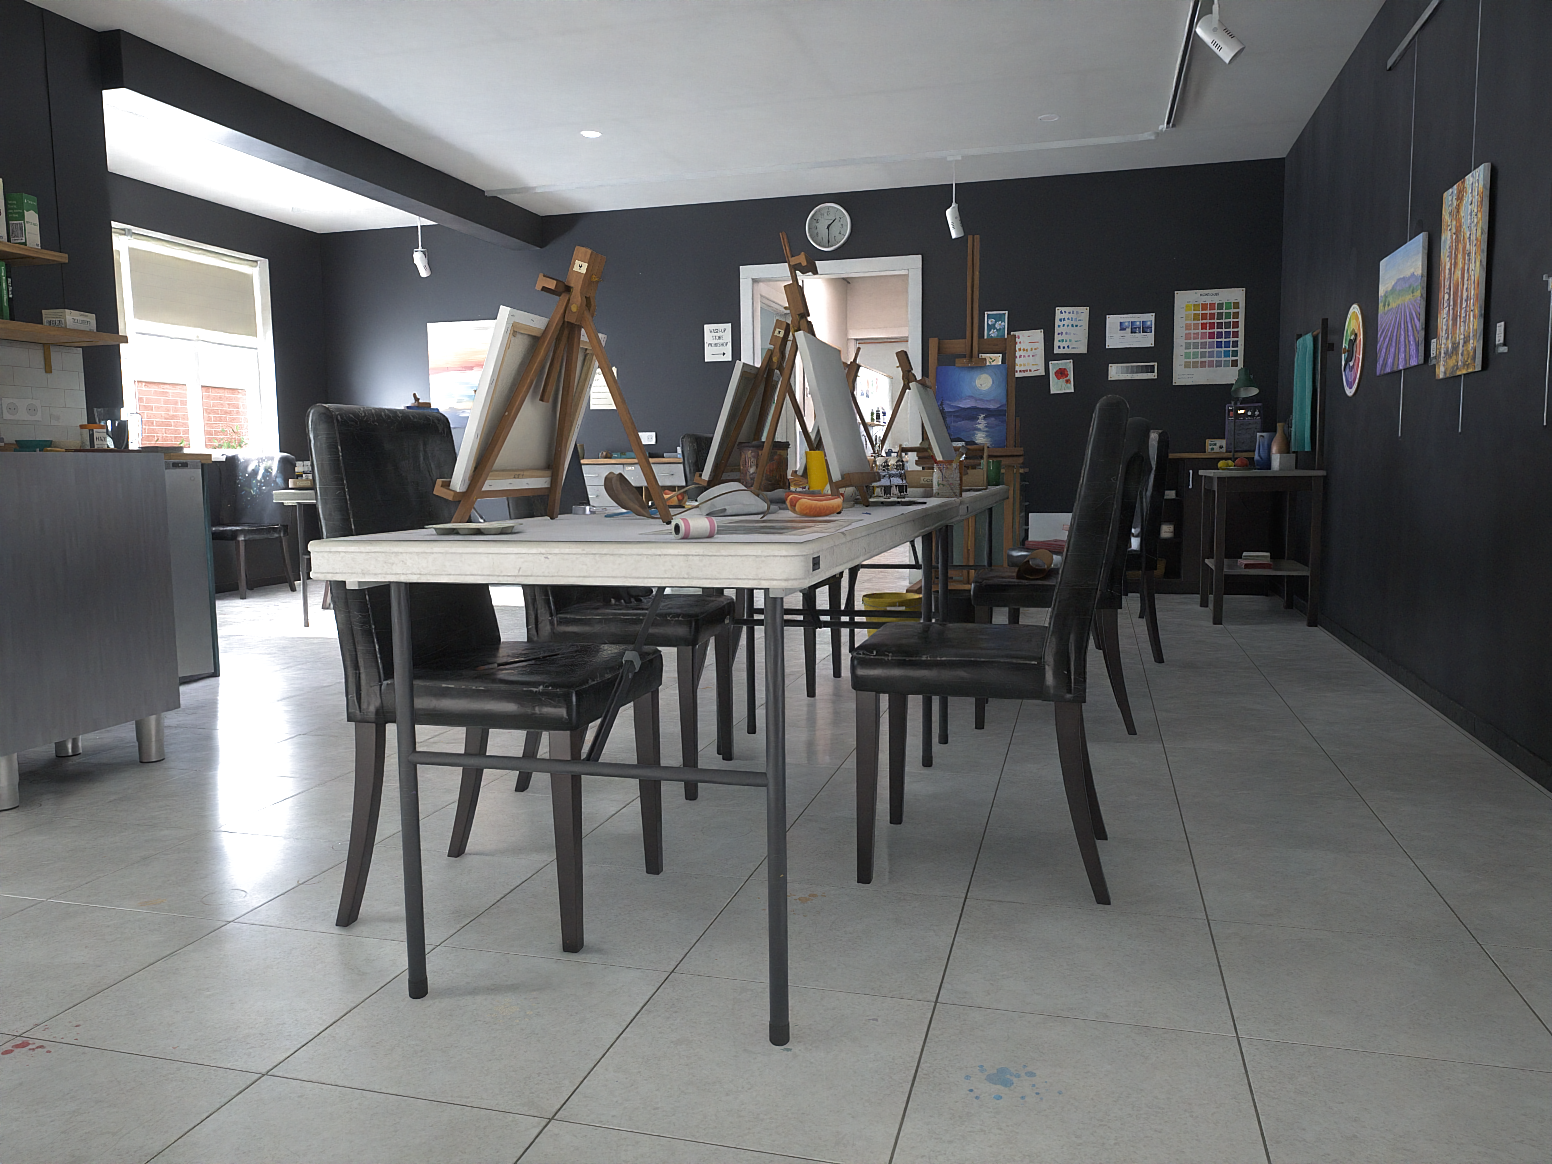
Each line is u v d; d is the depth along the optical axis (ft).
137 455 10.439
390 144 21.328
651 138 21.162
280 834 8.691
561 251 27.487
